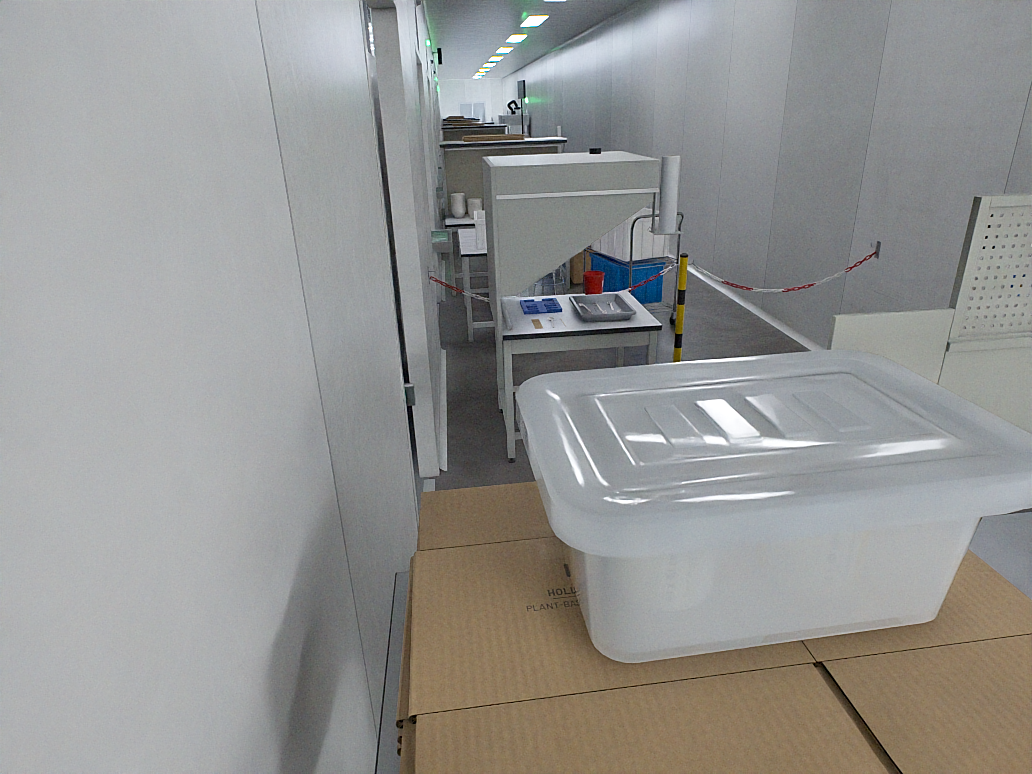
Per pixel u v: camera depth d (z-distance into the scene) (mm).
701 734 376
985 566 501
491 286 3626
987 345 1965
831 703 392
